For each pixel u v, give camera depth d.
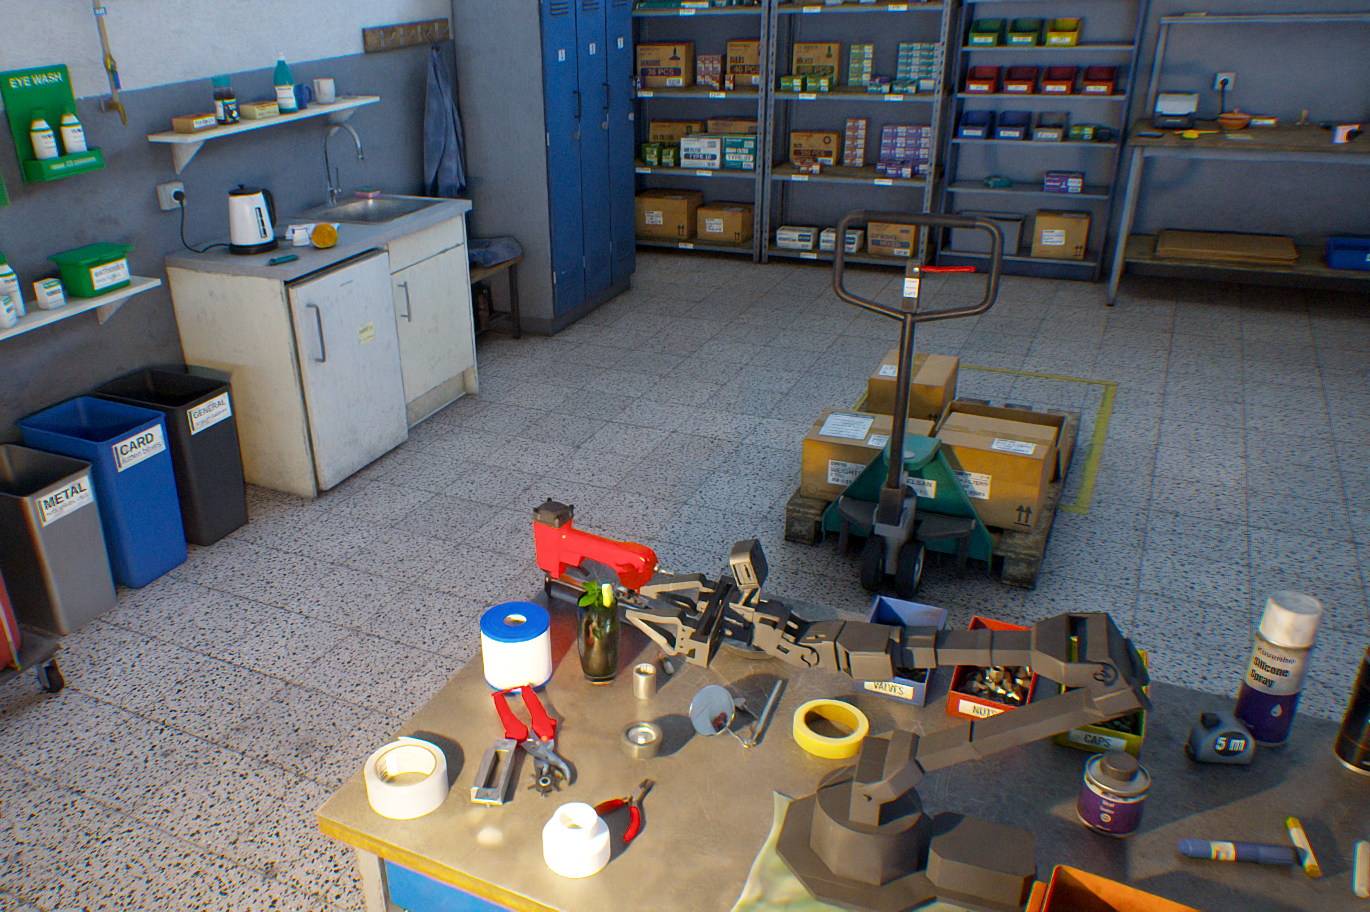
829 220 7.182
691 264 7.107
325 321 4.061
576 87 5.588
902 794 1.343
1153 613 3.293
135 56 3.854
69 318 3.803
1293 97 5.759
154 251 4.074
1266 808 1.409
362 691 3.122
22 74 3.481
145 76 3.905
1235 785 1.449
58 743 2.974
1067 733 1.524
